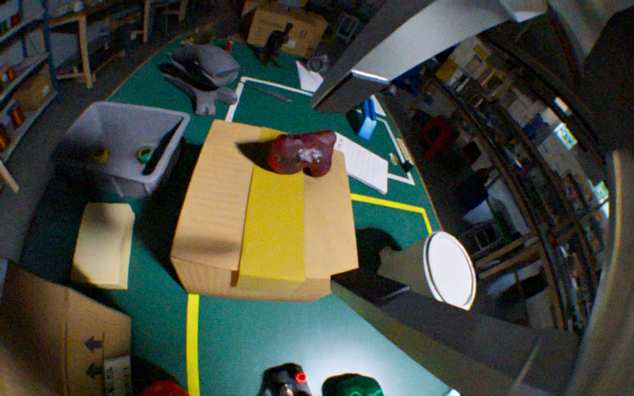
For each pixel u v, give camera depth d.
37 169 0.601
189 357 0.180
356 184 0.425
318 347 0.243
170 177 0.278
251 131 0.219
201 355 0.187
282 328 0.240
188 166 0.300
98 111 0.219
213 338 0.203
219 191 0.171
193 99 0.369
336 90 0.072
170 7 2.129
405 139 2.399
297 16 1.282
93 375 0.069
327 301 0.281
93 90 1.050
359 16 4.052
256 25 1.179
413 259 0.264
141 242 0.218
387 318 0.060
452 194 2.217
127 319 0.156
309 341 0.243
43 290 0.056
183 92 0.378
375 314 0.065
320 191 0.212
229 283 0.175
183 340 0.187
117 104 0.227
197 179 0.168
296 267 0.162
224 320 0.219
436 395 0.249
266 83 0.504
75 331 0.067
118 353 0.120
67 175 0.179
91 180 0.196
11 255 0.338
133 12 1.434
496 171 4.063
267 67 0.560
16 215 0.425
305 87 0.563
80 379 0.054
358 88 0.071
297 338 0.240
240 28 1.455
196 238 0.144
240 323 0.224
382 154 0.526
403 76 3.504
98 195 0.213
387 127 0.628
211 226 0.153
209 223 0.154
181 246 0.137
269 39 0.515
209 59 0.297
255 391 0.187
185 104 0.362
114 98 0.296
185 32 2.051
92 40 1.106
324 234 0.189
